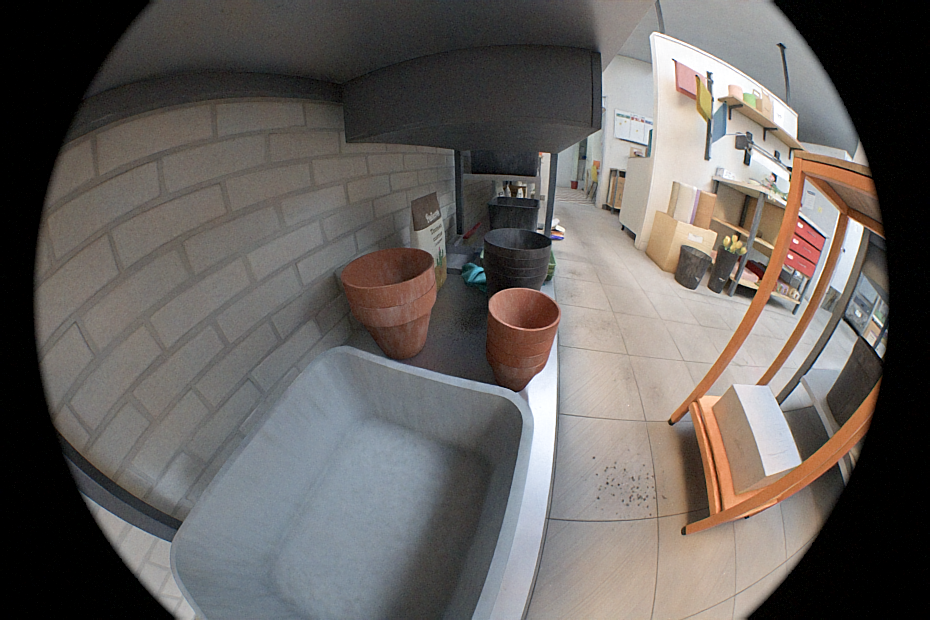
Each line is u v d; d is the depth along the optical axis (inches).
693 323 34.00
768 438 5.71
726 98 24.56
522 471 7.75
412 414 14.52
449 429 14.00
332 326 23.69
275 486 8.14
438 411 13.40
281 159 13.62
